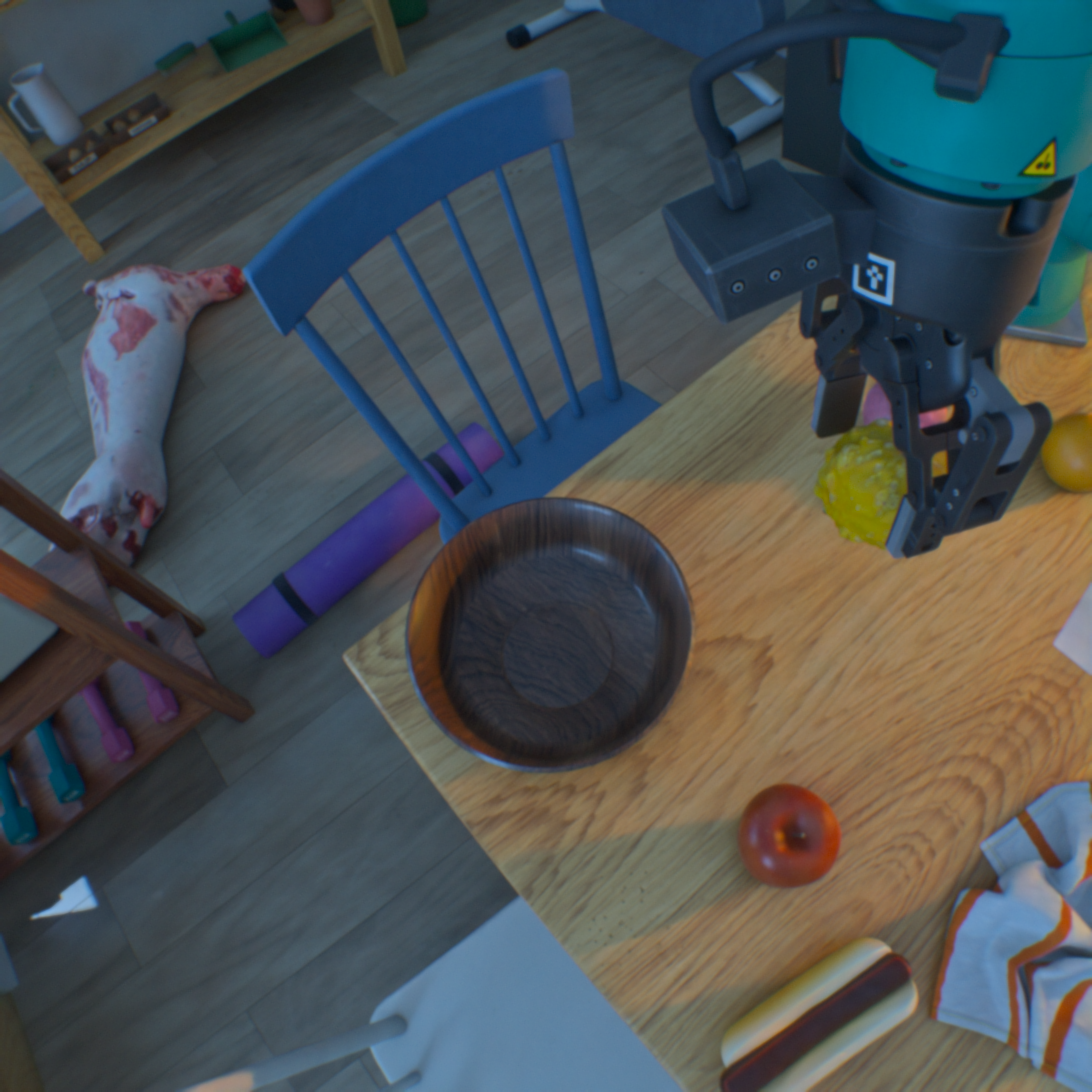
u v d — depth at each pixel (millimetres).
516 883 538
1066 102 165
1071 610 571
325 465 1648
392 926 1211
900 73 178
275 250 658
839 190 220
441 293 1838
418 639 560
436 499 956
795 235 205
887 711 559
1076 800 489
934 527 293
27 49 2000
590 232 1875
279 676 1440
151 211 2195
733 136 1919
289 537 1577
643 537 569
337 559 1418
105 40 2117
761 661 590
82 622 945
